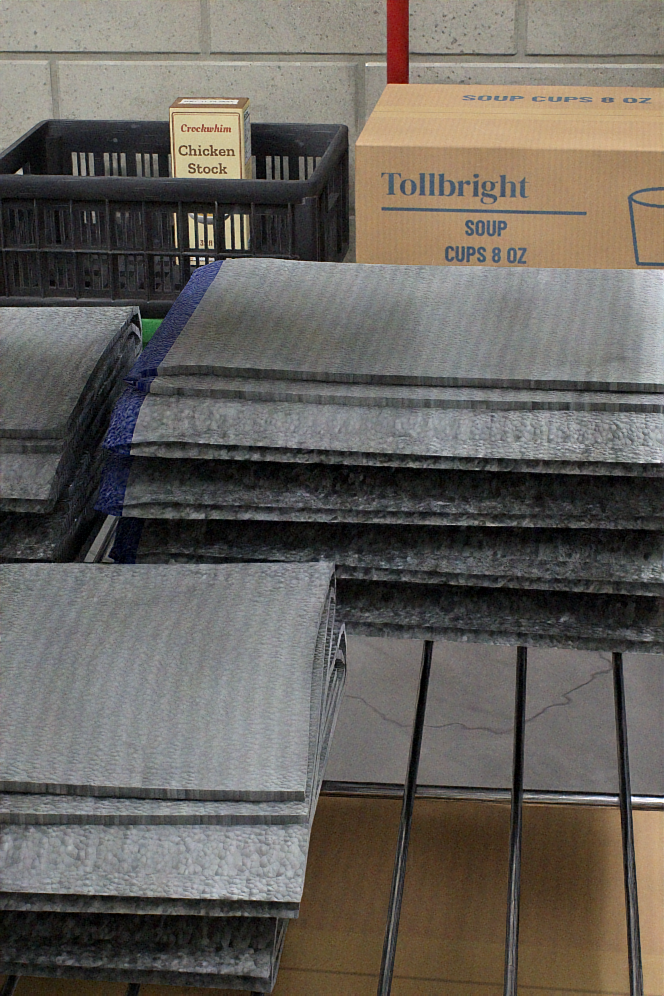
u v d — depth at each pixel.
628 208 1.939
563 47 2.520
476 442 0.647
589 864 0.802
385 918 0.770
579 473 0.640
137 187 2.268
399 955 0.748
